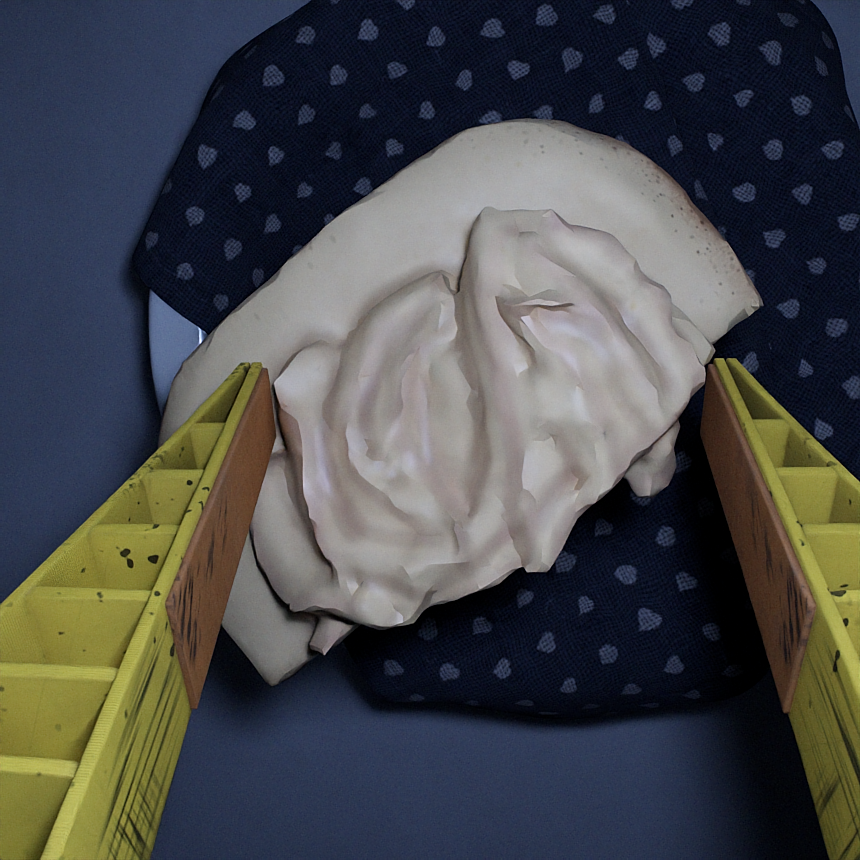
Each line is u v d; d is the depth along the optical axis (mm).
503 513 167
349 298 184
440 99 296
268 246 306
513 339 164
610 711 309
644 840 389
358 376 179
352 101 294
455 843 394
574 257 162
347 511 178
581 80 289
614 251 163
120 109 380
